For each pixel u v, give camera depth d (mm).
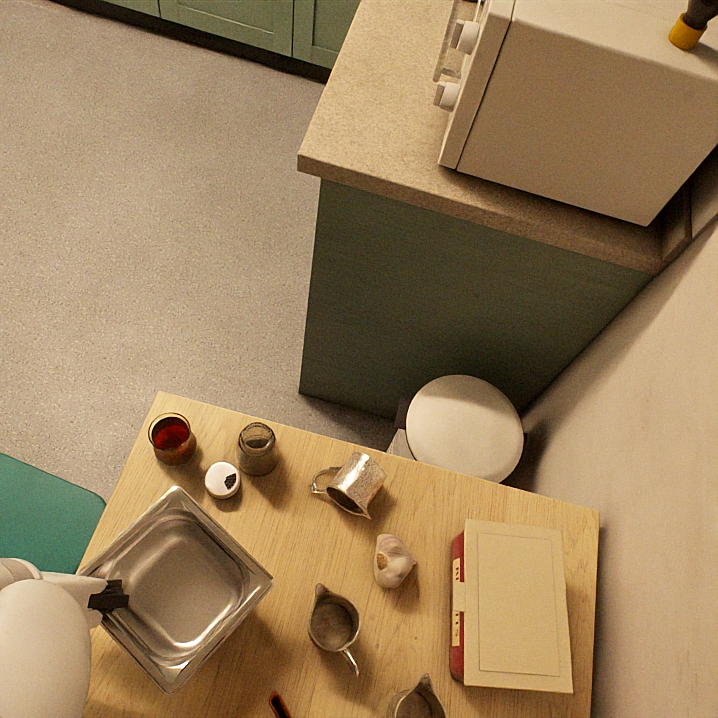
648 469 860
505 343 1277
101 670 726
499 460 1196
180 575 787
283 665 761
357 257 1136
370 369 1514
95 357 1688
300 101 2285
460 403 1228
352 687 762
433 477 907
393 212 1011
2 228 1826
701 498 724
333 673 766
